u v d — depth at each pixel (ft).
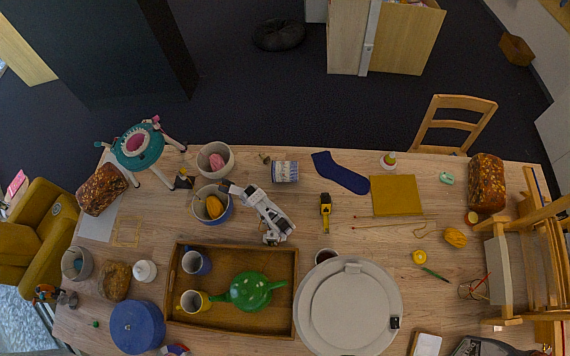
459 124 3.842
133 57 5.760
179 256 2.905
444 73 7.316
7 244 3.171
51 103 8.651
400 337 2.349
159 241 3.037
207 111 7.196
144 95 7.183
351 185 3.162
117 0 4.177
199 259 2.860
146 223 3.158
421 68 7.011
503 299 2.040
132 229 3.134
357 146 6.276
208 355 2.413
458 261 2.630
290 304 2.595
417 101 6.817
